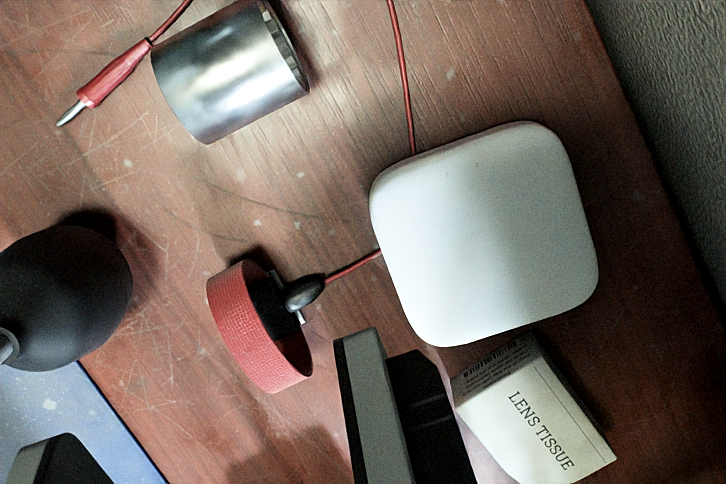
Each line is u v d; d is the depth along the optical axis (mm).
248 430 367
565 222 302
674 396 353
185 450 373
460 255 308
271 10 294
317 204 328
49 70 312
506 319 317
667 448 362
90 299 282
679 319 340
